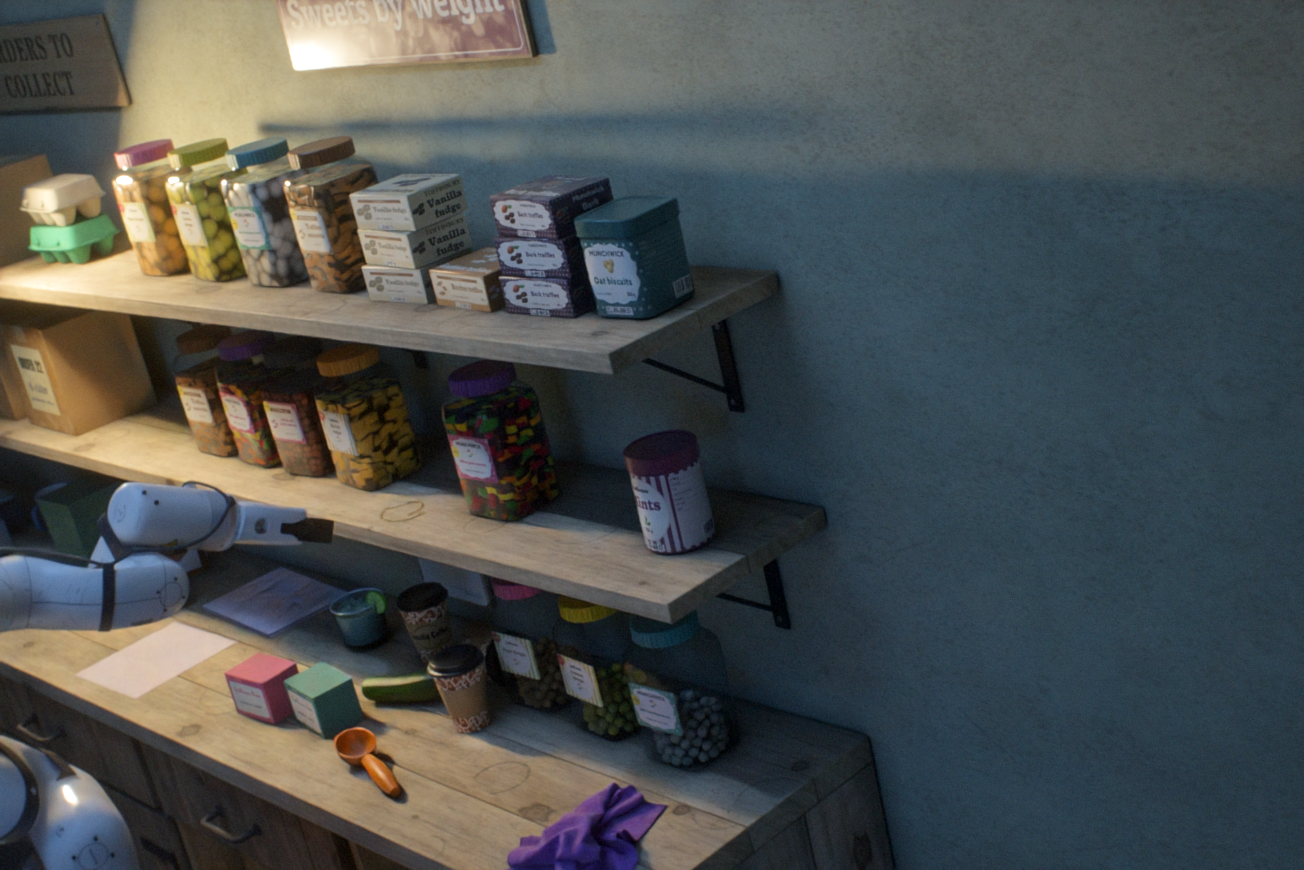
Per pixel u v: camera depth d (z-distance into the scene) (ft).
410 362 9.575
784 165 7.103
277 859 9.226
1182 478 6.335
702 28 7.129
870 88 6.646
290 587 11.039
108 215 11.395
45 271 10.613
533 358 7.127
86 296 9.809
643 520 7.572
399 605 9.595
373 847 8.272
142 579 6.977
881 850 8.220
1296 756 6.454
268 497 9.307
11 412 11.720
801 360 7.462
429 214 7.950
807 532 7.643
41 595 6.826
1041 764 7.386
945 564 7.330
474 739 8.812
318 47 8.973
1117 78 5.900
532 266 7.378
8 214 11.019
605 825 7.791
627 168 7.762
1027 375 6.648
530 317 7.466
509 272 7.490
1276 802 6.599
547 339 7.117
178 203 9.289
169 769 9.818
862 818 8.102
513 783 8.341
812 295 7.272
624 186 7.821
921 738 7.848
